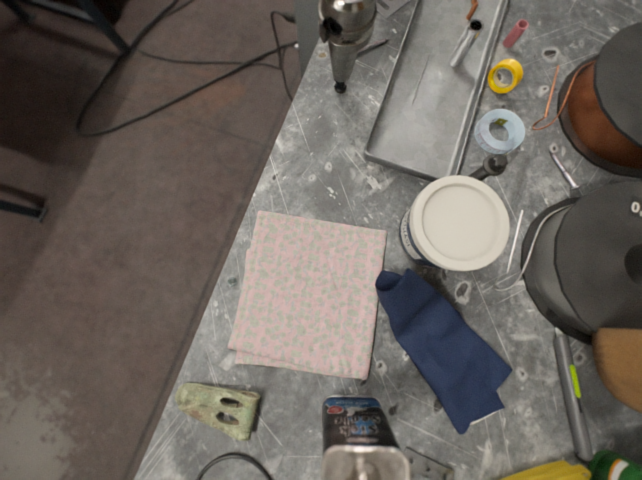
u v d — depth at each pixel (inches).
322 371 12.94
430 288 11.81
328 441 9.30
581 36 16.18
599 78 13.27
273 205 14.45
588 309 11.42
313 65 15.90
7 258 49.53
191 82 55.62
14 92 55.23
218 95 55.10
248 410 12.14
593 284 11.60
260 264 13.75
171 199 51.37
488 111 15.38
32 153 52.99
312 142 15.06
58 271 49.11
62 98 55.01
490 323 13.41
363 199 14.50
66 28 57.78
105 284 48.70
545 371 13.03
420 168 14.67
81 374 46.16
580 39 16.15
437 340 12.97
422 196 11.25
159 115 54.36
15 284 48.74
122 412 45.14
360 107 15.43
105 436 44.56
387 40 16.04
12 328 47.47
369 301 13.30
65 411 45.21
